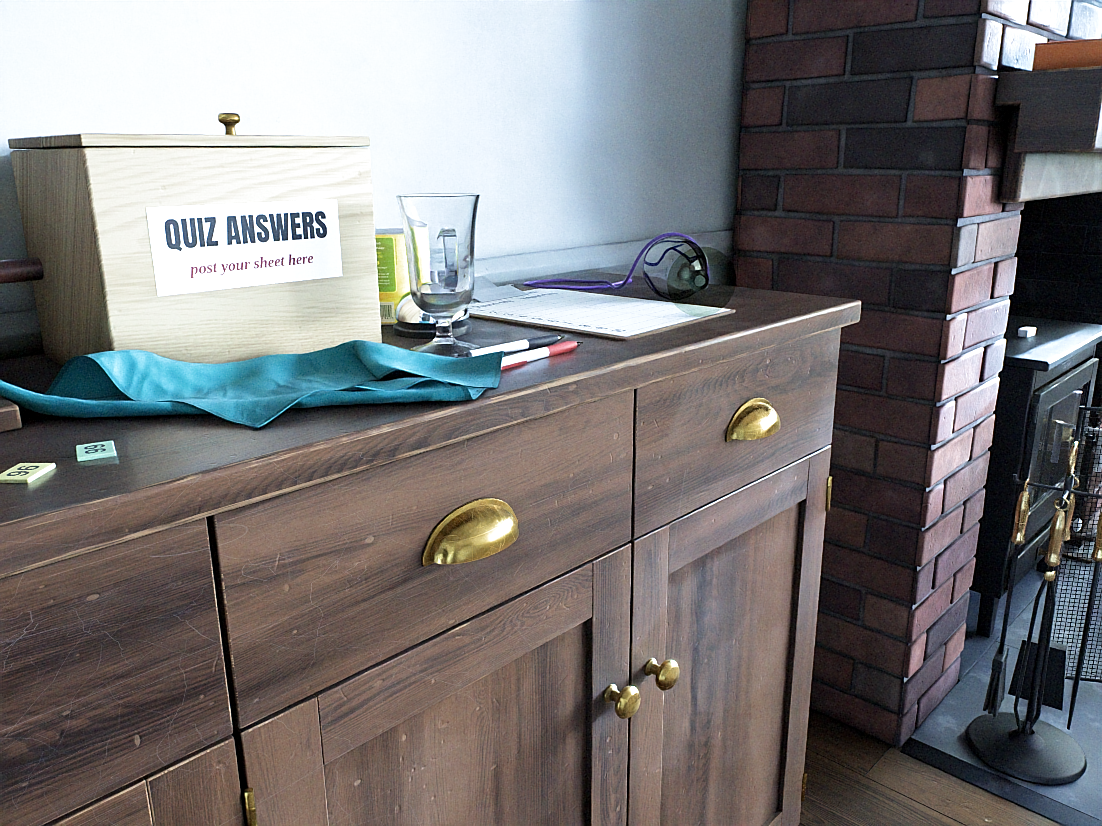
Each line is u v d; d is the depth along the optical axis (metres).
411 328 0.919
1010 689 1.687
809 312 1.049
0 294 0.846
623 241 1.498
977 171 1.412
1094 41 1.335
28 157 0.753
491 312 1.047
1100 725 1.711
